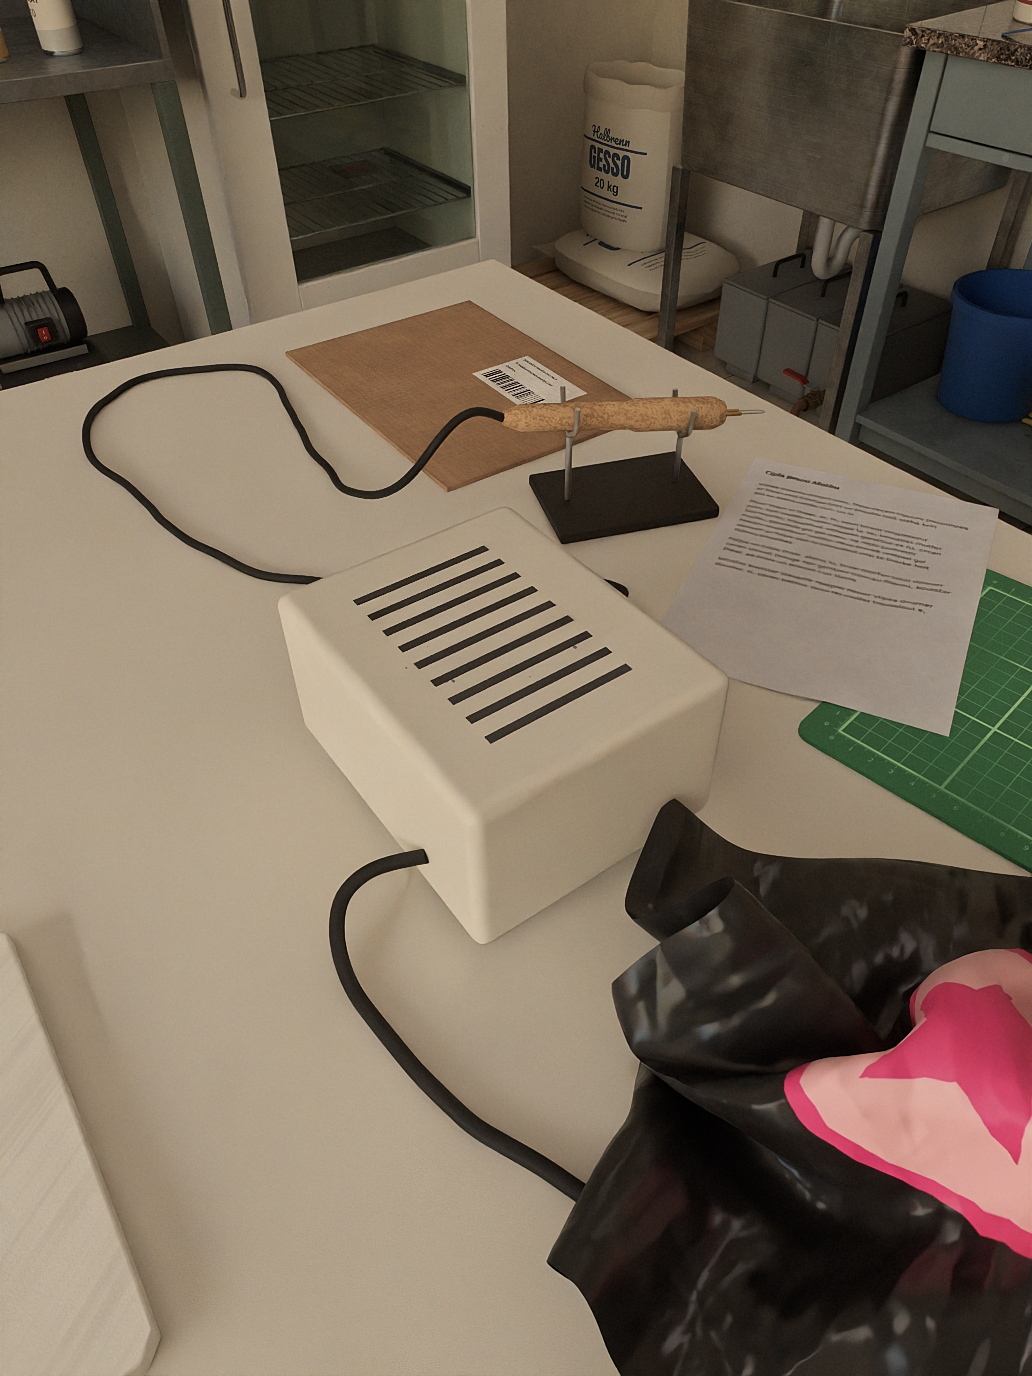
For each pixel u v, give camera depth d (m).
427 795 0.345
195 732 0.469
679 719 0.362
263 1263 0.304
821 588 0.542
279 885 0.404
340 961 0.368
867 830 0.421
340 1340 0.290
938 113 1.724
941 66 1.689
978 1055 0.265
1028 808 0.426
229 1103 0.340
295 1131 0.332
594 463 0.644
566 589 0.408
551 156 2.937
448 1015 0.361
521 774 0.334
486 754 0.341
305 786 0.443
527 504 0.609
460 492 0.620
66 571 0.564
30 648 0.515
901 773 0.441
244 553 0.575
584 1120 0.333
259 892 0.402
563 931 0.386
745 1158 0.321
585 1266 0.275
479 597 0.405
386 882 0.404
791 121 2.014
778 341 2.477
